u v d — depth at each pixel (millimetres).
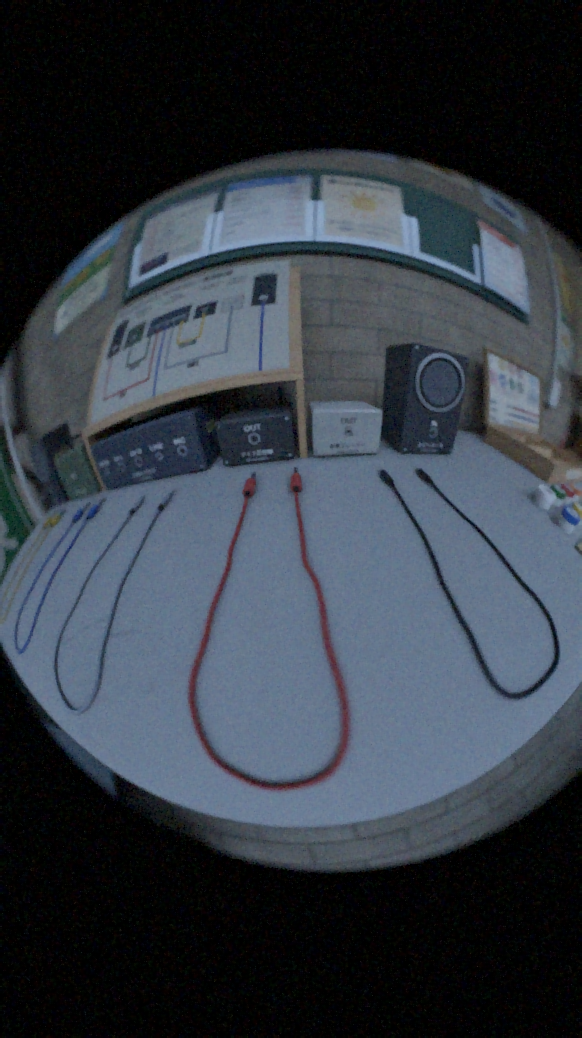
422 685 91
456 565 164
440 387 283
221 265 214
